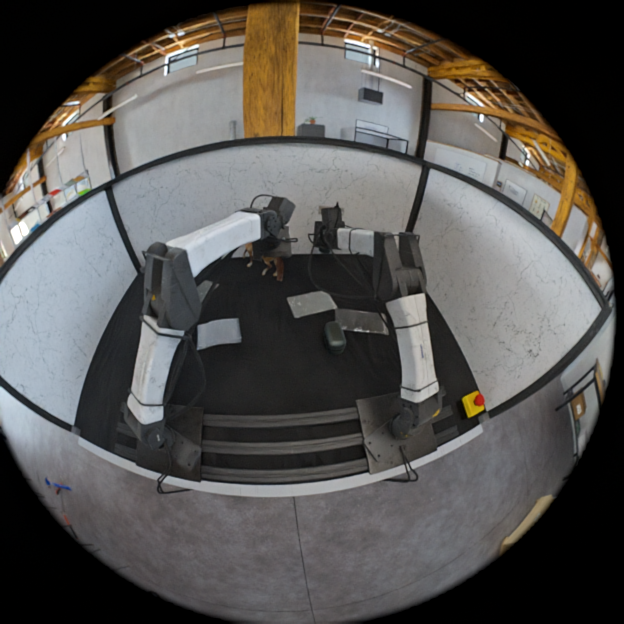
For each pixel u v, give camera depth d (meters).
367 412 0.430
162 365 0.280
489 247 0.410
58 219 0.268
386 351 0.589
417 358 0.305
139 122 2.166
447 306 0.663
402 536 0.523
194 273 0.274
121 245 0.698
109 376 0.471
